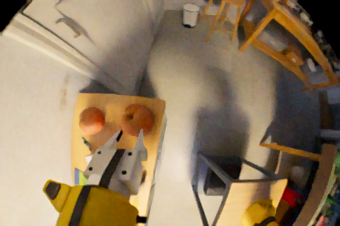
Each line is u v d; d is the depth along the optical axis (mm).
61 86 253
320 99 695
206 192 831
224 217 402
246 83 938
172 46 971
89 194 80
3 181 73
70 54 225
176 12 900
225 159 888
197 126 1032
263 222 270
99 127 278
